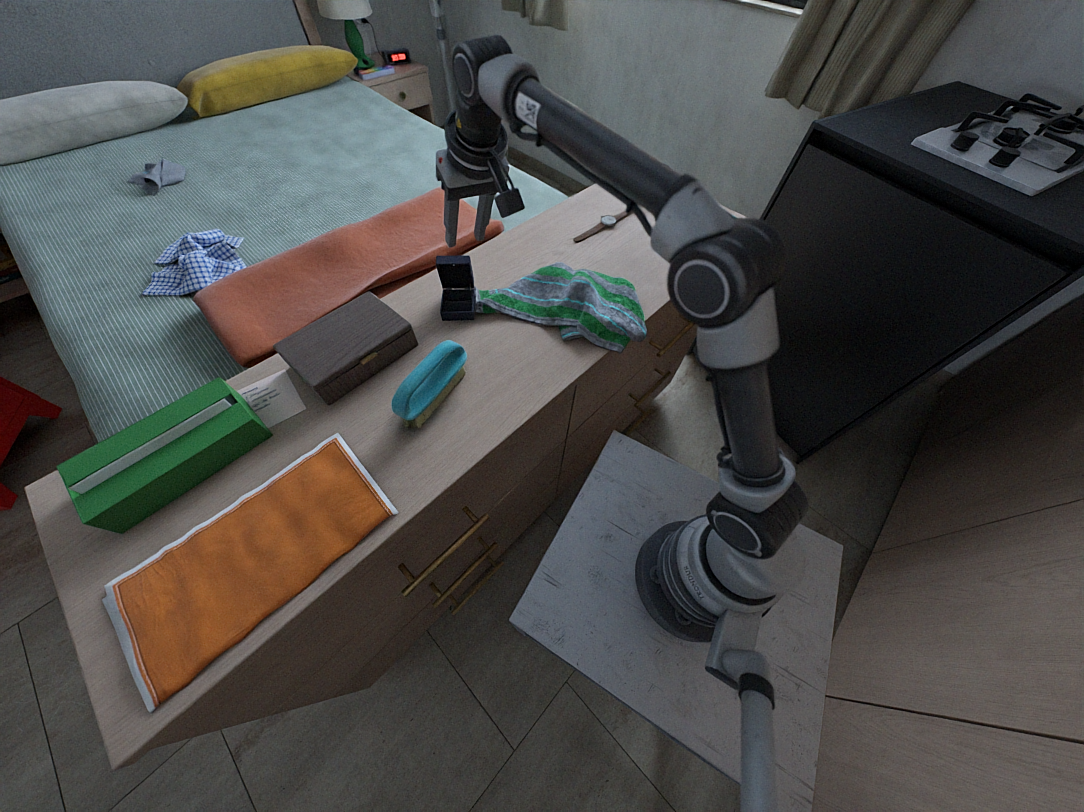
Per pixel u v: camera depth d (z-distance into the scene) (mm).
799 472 1393
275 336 858
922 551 987
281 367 633
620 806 896
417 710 978
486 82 331
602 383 792
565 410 720
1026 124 943
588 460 1220
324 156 1403
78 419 1400
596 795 905
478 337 687
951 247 820
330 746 934
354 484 522
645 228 304
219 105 1526
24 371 1507
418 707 981
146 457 484
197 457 494
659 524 679
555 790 907
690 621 555
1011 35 1047
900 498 1247
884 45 1072
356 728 954
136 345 866
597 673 555
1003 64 1081
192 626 423
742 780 303
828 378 1172
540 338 692
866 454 1446
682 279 273
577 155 307
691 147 1781
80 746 920
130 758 371
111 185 1237
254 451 548
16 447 1331
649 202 279
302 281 964
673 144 1829
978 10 1060
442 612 1012
